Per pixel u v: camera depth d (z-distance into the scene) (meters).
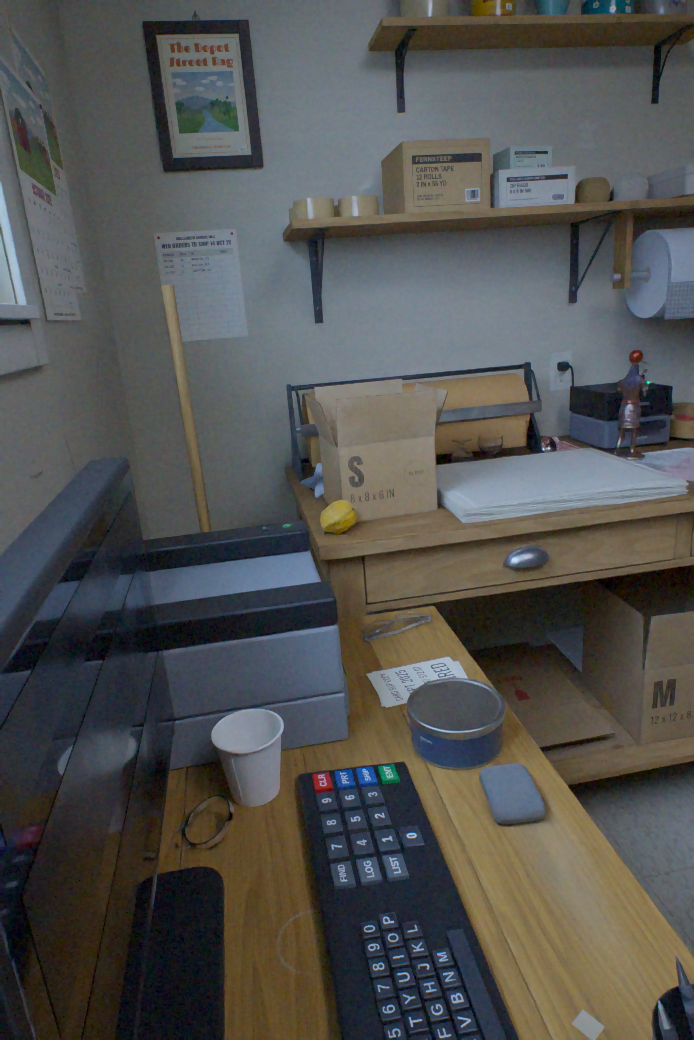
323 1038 0.560
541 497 1.382
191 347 1.865
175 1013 0.576
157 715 0.722
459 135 1.832
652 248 1.823
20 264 0.976
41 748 0.354
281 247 1.833
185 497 1.981
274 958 0.633
